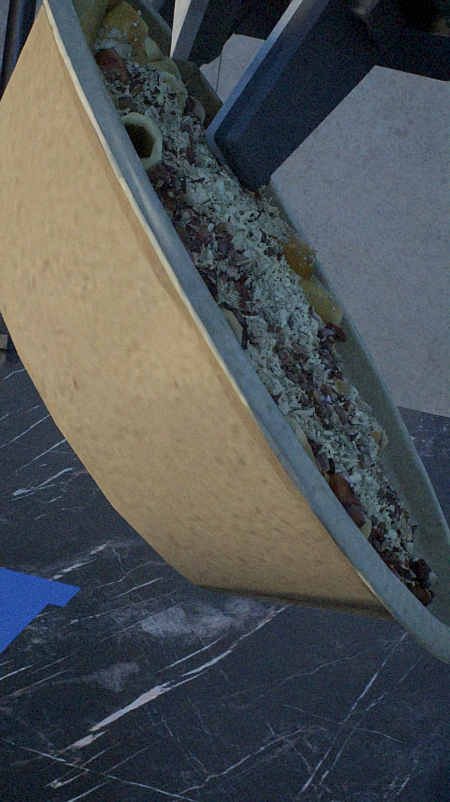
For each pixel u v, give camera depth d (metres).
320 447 0.397
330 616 0.952
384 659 0.913
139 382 0.386
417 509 0.511
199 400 0.378
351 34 0.497
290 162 2.338
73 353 0.397
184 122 0.461
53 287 0.395
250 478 0.386
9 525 1.004
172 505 0.404
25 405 1.187
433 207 2.300
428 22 0.500
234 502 0.393
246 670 0.882
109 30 0.460
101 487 0.413
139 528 0.417
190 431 0.385
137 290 0.377
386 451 0.526
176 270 0.359
